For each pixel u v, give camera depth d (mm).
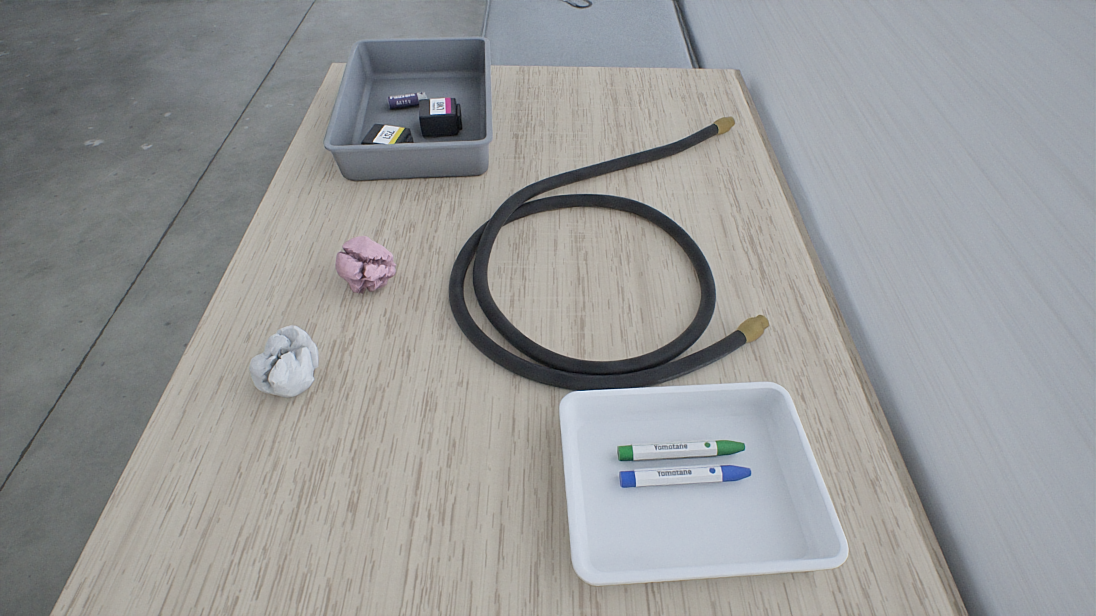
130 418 1049
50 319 1194
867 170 526
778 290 546
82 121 1665
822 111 614
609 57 1063
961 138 407
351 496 411
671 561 383
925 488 441
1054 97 332
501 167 664
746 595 372
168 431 442
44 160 1543
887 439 446
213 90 1785
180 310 1215
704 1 1090
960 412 405
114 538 390
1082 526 312
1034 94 346
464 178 649
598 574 351
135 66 1874
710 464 428
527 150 686
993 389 375
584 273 556
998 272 372
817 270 564
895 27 486
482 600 368
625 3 1216
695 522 400
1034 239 345
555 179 620
